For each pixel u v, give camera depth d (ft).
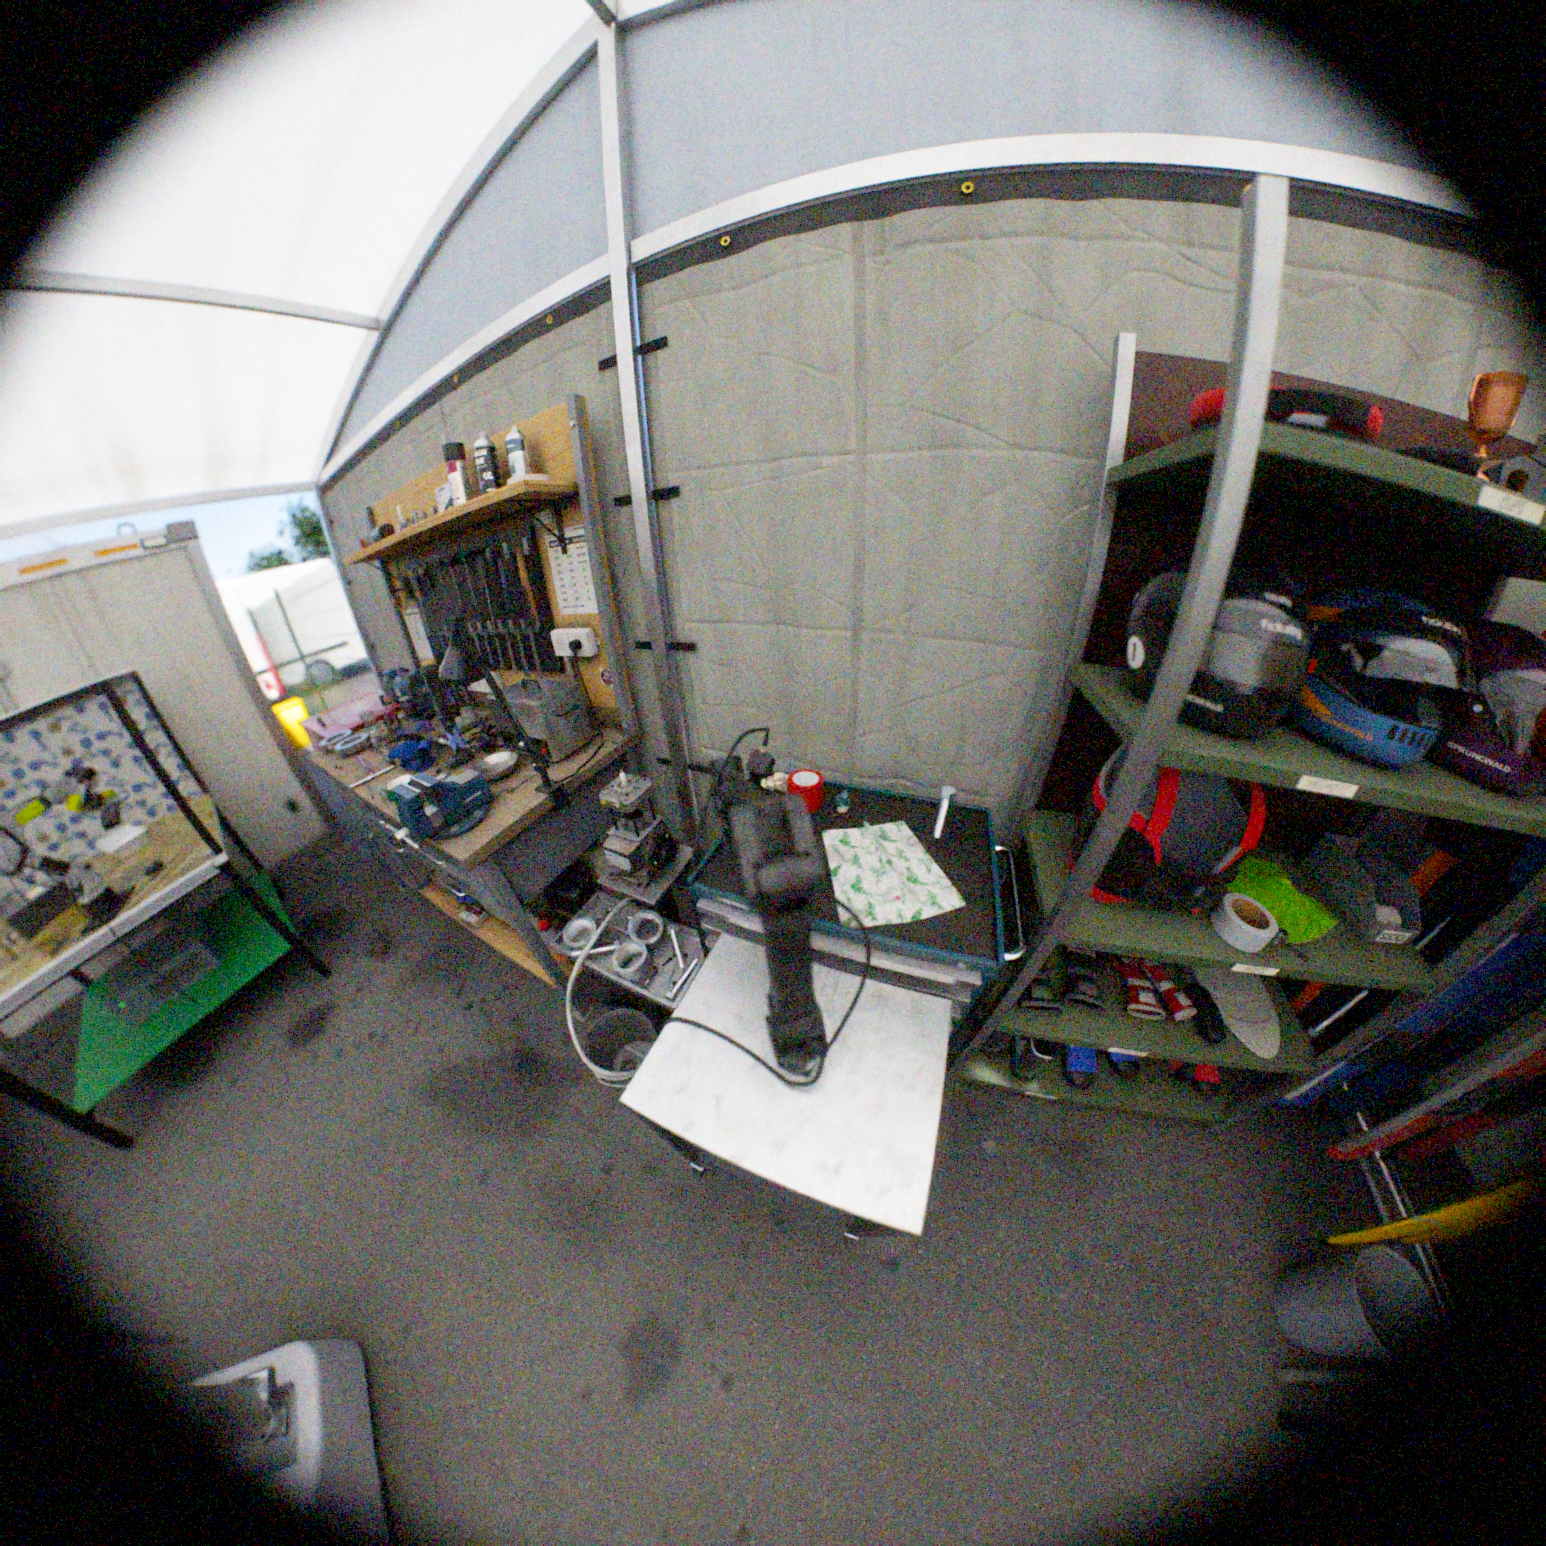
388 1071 3.271
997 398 1.995
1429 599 1.109
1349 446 0.605
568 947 3.433
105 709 2.777
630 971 3.035
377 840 4.781
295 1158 2.241
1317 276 0.815
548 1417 1.163
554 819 3.685
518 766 3.797
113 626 2.874
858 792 3.479
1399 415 0.847
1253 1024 2.022
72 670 2.454
